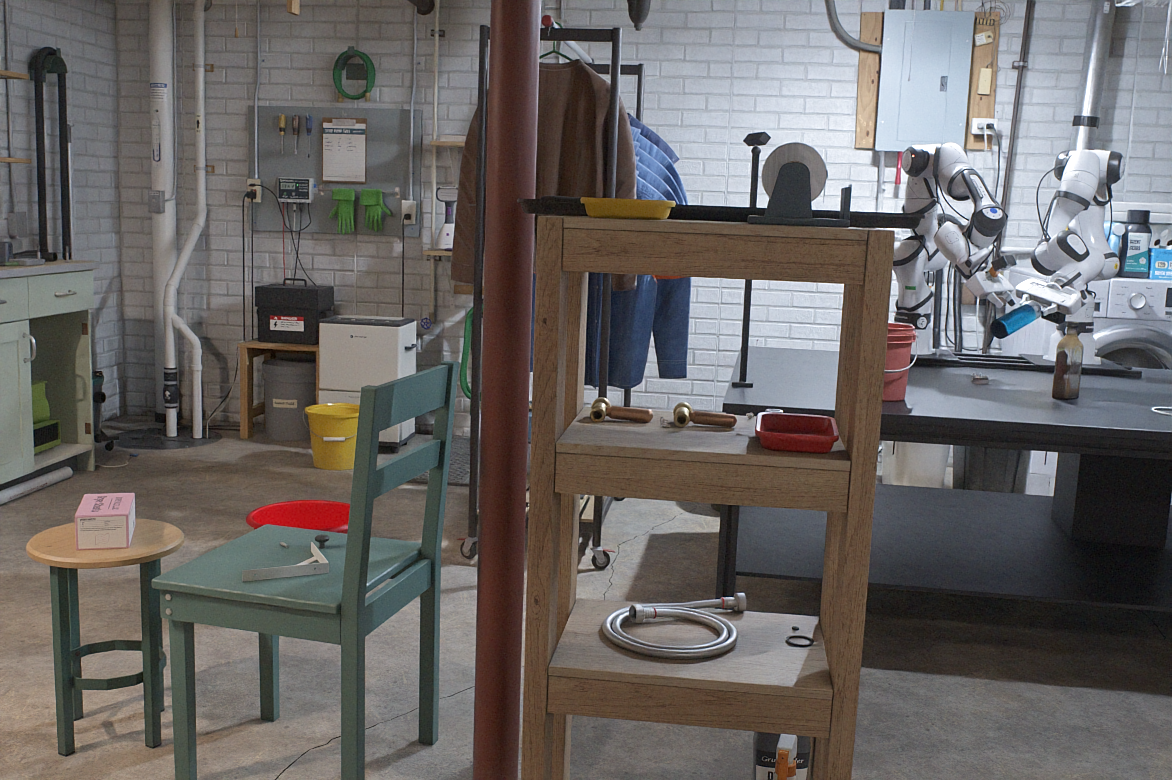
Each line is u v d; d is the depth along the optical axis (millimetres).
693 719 1816
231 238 5925
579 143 3723
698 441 1821
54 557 2364
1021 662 3184
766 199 5545
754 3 5416
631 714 1828
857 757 2595
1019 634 3398
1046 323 4619
